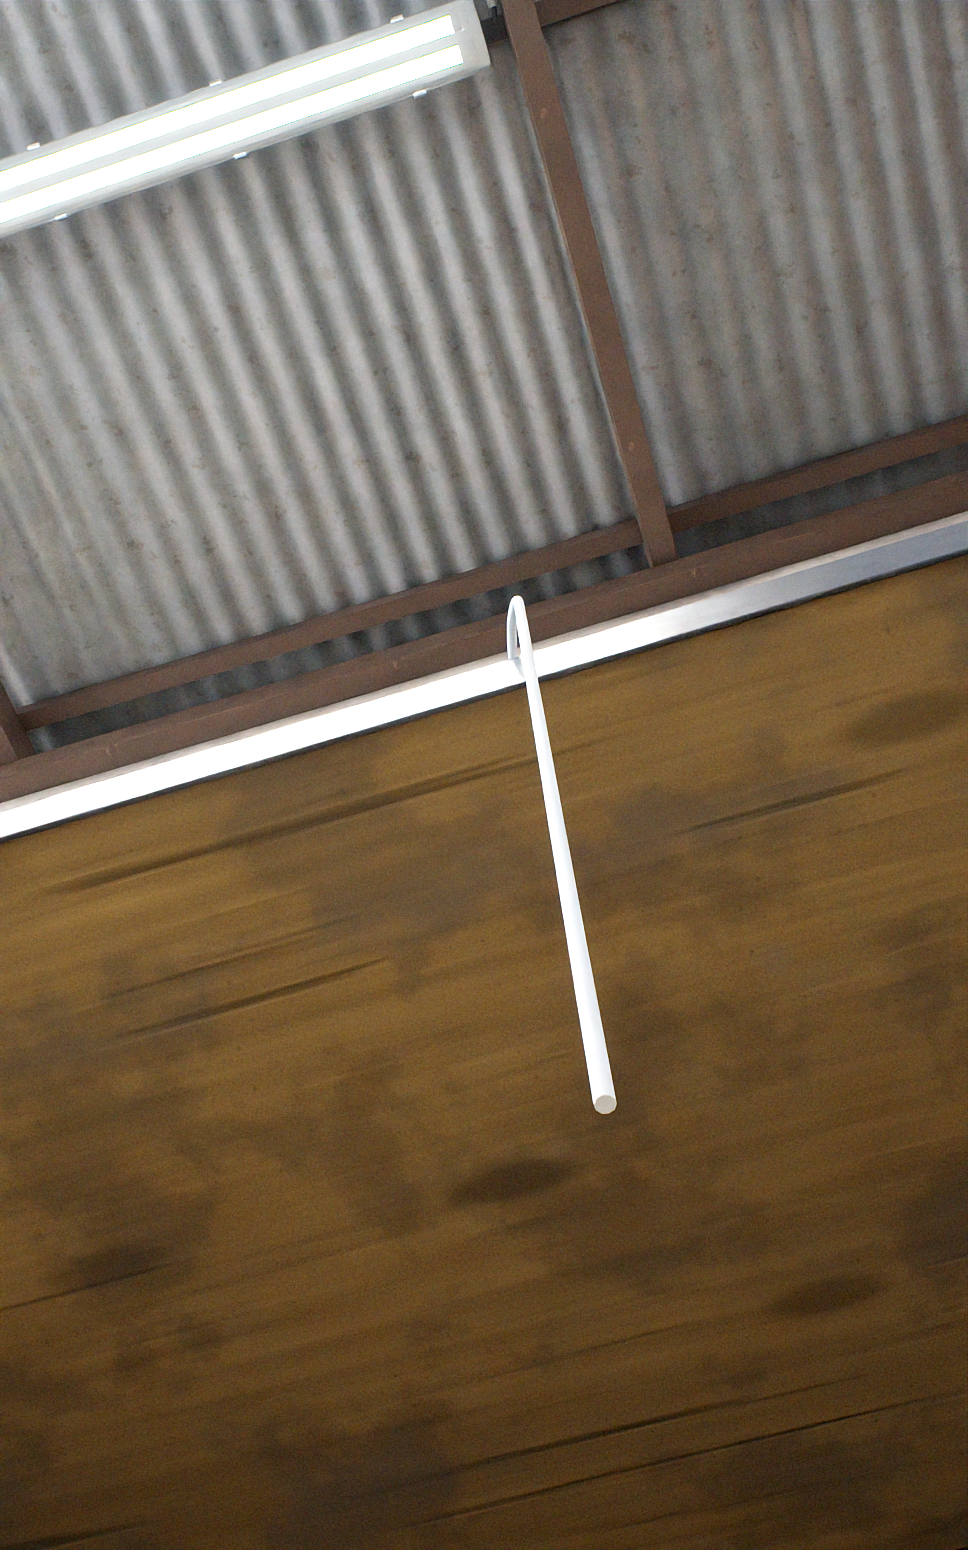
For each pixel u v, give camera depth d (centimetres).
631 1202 74.7
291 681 294.2
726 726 65.4
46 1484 81.3
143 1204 74.6
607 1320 77.4
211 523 300.7
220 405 289.3
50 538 301.1
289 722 286.0
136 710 317.9
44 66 263.2
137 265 279.1
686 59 267.0
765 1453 80.8
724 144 271.8
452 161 273.2
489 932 69.1
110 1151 73.4
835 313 285.9
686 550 305.5
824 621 63.6
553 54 266.1
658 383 289.6
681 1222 75.2
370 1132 73.1
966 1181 74.3
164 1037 71.0
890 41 265.7
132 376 286.9
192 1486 81.4
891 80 267.9
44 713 309.3
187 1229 75.1
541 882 68.1
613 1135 73.3
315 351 285.7
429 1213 74.9
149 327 282.8
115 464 294.0
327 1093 72.3
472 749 65.7
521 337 285.3
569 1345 78.0
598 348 270.8
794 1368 78.7
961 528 64.8
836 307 285.2
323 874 67.9
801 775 66.3
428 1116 72.8
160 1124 72.8
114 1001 70.3
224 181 272.3
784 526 286.2
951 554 62.2
